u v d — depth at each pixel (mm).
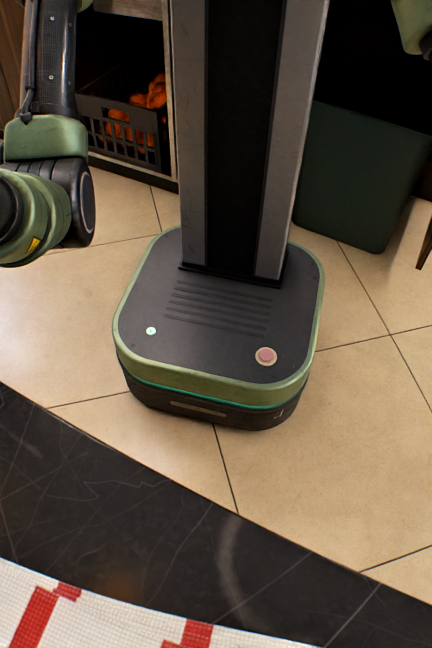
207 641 142
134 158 1620
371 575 966
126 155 1626
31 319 1354
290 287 1118
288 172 851
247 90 734
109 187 1739
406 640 146
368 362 1302
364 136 1231
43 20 442
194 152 863
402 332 1373
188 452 1130
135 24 1680
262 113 763
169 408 1131
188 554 164
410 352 1328
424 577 961
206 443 1146
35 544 162
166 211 1659
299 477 1101
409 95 1425
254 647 142
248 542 167
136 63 1716
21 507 170
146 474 181
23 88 452
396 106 1474
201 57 703
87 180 474
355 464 1123
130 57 1753
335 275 1498
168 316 1053
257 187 897
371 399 1232
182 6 639
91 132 1614
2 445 185
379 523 1036
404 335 1363
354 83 1484
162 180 1698
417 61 1383
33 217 341
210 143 838
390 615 152
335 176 1385
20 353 1282
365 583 159
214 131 815
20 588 147
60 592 149
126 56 1728
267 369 980
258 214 953
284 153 819
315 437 1164
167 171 1614
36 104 436
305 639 147
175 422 1177
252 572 161
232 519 172
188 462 1115
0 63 1498
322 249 1567
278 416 1086
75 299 1405
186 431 1163
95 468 182
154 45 1785
